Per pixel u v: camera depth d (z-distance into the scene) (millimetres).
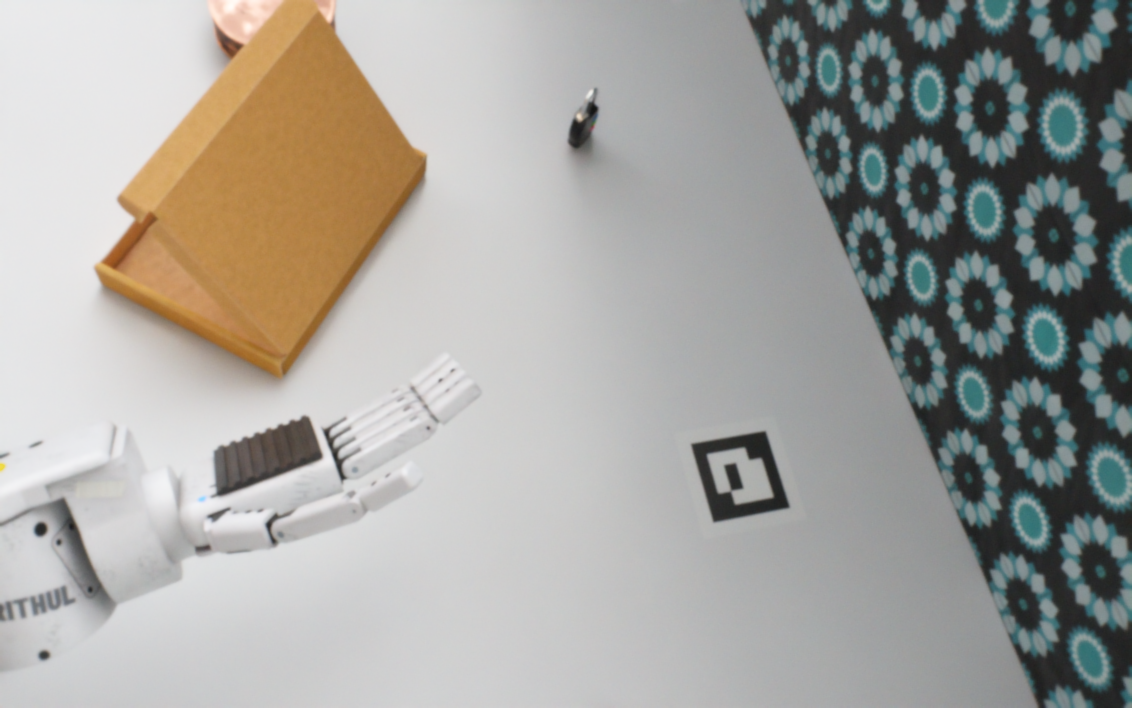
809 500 921
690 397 940
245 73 806
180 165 770
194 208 780
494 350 926
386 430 629
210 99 789
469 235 967
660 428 924
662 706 832
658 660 846
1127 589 762
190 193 776
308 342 900
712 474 915
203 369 876
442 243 959
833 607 887
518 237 974
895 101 912
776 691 852
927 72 864
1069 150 736
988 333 855
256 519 565
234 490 600
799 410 954
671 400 936
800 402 957
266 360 861
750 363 964
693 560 882
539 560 861
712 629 863
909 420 969
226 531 568
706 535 893
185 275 904
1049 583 842
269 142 825
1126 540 754
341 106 876
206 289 821
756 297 992
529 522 871
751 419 942
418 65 1030
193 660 788
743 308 985
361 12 1043
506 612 840
